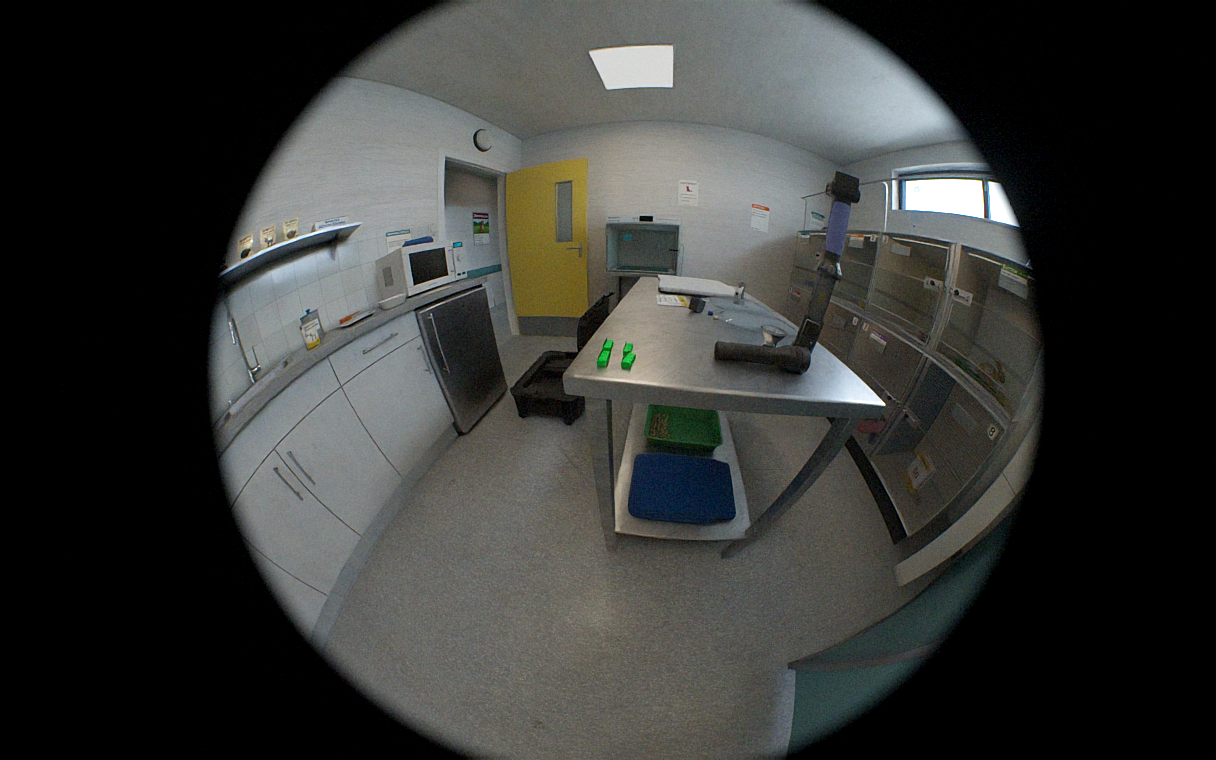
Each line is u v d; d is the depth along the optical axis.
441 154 0.878
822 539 0.663
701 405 0.293
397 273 0.769
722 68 0.532
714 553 0.731
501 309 4.012
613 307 2.677
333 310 0.556
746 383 0.293
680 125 1.450
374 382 0.613
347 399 0.481
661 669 0.330
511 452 1.186
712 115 1.198
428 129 0.628
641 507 0.671
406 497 0.769
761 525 0.513
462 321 1.119
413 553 0.544
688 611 0.527
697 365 0.334
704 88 0.816
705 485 0.733
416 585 0.425
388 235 0.795
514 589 0.564
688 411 1.109
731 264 2.191
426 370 0.917
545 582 0.615
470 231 2.756
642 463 0.835
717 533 0.608
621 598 0.586
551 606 0.533
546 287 2.377
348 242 0.528
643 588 0.623
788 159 1.386
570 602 0.558
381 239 0.755
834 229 0.220
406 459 0.775
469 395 1.244
